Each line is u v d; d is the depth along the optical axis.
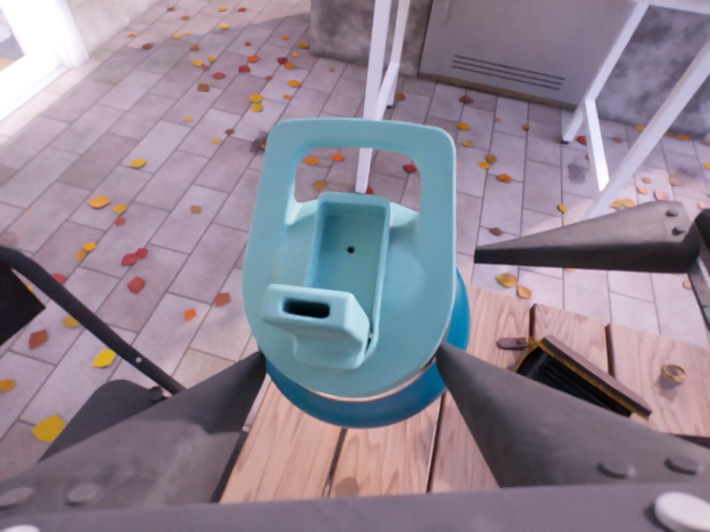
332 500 0.053
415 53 2.085
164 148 1.731
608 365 0.492
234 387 0.118
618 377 0.474
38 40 1.885
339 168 1.738
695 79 1.089
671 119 1.177
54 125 1.764
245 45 2.229
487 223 1.620
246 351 1.250
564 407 0.092
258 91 2.008
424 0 1.901
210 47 2.201
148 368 0.667
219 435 0.099
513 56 1.959
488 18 1.870
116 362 1.203
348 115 1.950
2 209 1.489
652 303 1.458
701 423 0.450
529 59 1.950
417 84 2.141
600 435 0.078
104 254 1.411
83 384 1.160
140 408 0.691
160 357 1.220
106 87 1.940
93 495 0.067
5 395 1.129
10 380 1.147
